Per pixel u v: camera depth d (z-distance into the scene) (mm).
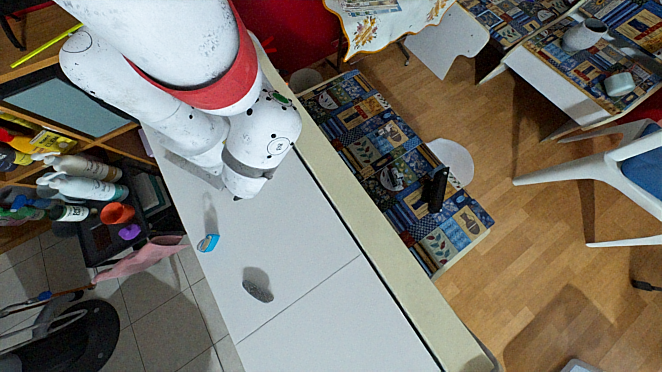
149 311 1036
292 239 423
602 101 994
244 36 131
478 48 1227
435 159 858
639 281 1086
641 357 1007
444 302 372
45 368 808
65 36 599
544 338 1026
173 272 1096
